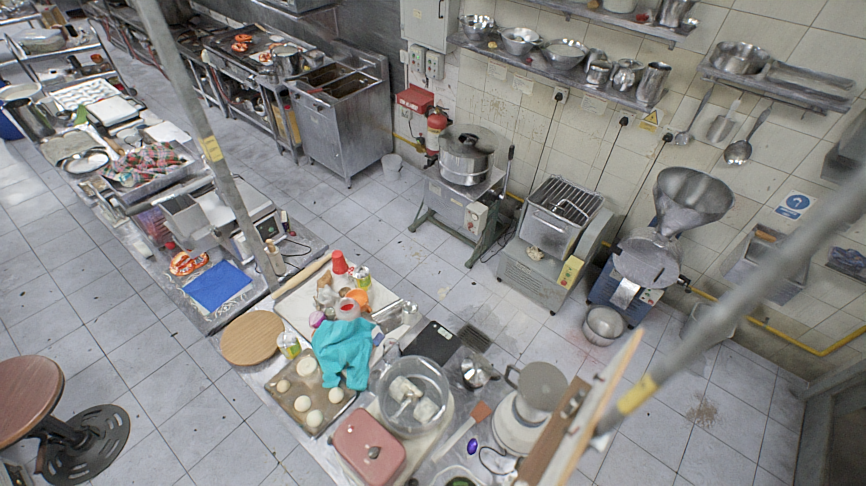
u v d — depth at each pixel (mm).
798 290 1953
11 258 2934
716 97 1960
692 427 2277
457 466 1339
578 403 862
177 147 1965
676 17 1717
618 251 2248
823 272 2087
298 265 1914
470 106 2991
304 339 1647
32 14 4654
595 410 711
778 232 2106
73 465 2012
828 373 2355
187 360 2445
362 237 3201
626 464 2133
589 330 2570
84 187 2237
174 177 1784
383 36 3163
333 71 3489
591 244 2249
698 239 2426
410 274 2961
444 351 1613
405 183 3686
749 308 390
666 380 519
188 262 1860
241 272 1868
